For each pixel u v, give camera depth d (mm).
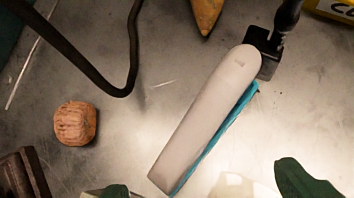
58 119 265
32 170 286
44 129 308
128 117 298
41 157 304
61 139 270
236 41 295
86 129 273
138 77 303
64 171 299
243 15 298
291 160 144
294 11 173
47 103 312
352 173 262
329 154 267
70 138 267
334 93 275
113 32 314
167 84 298
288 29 192
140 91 300
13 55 323
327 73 278
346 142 267
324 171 266
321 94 276
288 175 129
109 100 303
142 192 285
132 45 297
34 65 322
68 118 262
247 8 298
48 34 141
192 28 303
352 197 259
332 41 282
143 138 293
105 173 293
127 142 294
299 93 279
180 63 299
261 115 281
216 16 273
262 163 274
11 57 323
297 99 278
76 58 169
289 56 285
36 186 281
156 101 296
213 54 296
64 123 264
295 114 277
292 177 127
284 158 148
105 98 304
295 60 284
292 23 186
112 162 293
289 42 287
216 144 282
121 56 309
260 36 232
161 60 302
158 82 299
